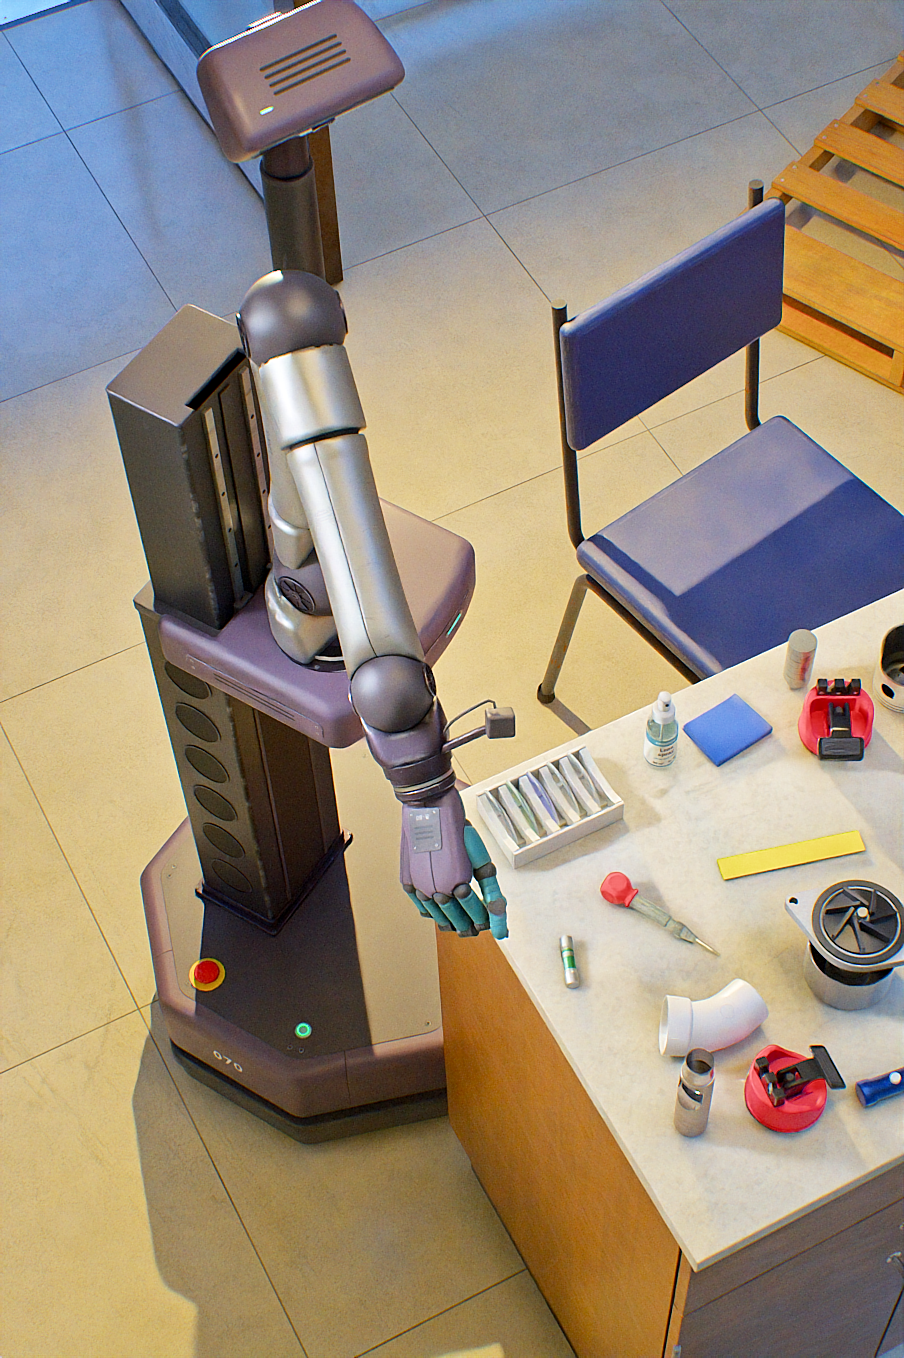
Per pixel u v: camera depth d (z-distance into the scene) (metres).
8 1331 2.889
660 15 4.382
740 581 3.018
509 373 3.841
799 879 2.225
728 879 2.227
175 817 3.336
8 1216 2.980
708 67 4.289
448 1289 2.908
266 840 2.775
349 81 1.953
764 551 3.047
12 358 3.889
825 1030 2.129
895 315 3.747
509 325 3.906
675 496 3.107
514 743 3.399
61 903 3.256
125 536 3.652
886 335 3.721
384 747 2.006
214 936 2.931
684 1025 2.075
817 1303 2.394
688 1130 2.056
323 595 2.254
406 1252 2.938
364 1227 2.959
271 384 1.987
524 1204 2.692
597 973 2.170
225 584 2.362
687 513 3.089
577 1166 2.320
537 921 2.204
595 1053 2.120
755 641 2.959
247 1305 2.902
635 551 3.052
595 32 4.357
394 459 3.734
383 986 2.882
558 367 2.851
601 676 3.467
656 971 2.169
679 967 2.171
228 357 2.173
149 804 3.351
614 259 3.994
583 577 3.102
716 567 3.033
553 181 4.115
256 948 2.919
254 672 2.352
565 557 3.605
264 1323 2.887
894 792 2.281
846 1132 2.068
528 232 4.039
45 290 3.984
